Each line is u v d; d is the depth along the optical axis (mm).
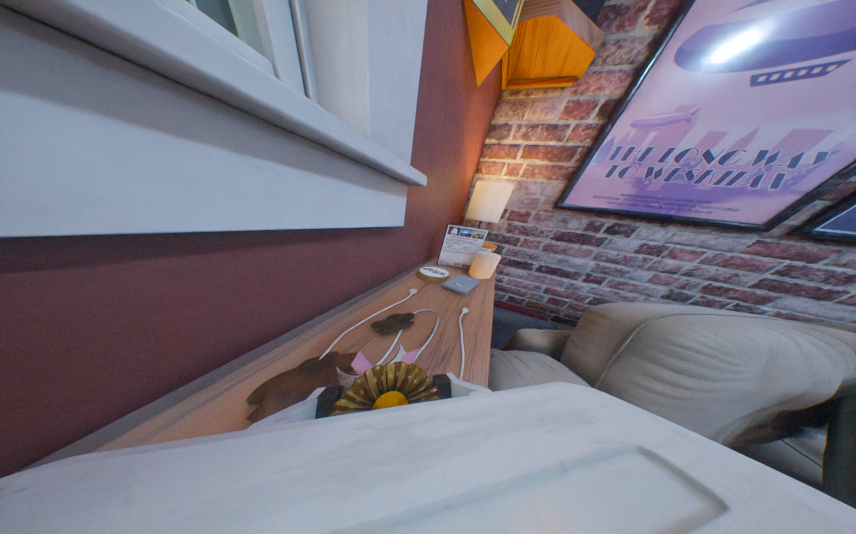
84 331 95
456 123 393
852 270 526
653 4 425
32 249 76
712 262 623
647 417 56
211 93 88
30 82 59
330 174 165
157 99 79
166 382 134
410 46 185
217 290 138
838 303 570
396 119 209
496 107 614
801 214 503
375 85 168
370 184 215
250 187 119
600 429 51
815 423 355
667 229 621
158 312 116
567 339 504
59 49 61
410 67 196
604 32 465
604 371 343
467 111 419
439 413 61
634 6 432
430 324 269
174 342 129
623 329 333
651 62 452
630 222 649
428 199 426
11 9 54
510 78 551
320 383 156
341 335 218
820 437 481
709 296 679
